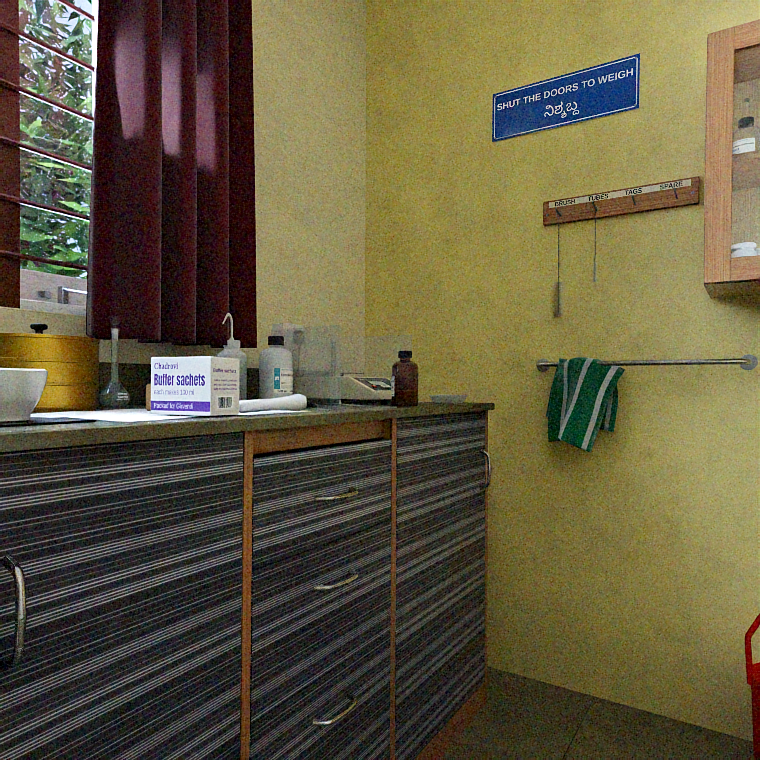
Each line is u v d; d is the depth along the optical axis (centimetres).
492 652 201.0
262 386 140.0
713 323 167.0
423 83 216.4
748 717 162.4
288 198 191.8
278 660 100.2
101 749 73.4
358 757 120.5
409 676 138.2
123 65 132.5
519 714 172.9
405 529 136.5
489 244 202.4
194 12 140.4
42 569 67.1
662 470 173.6
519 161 197.0
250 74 159.3
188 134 139.0
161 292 141.4
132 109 131.5
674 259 172.3
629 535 178.2
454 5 210.1
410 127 219.2
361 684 121.4
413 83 218.6
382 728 128.3
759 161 143.0
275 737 99.7
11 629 64.5
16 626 62.0
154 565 79.4
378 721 126.9
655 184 173.5
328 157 209.7
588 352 184.8
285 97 190.5
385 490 129.0
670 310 172.7
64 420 77.4
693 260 169.7
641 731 165.5
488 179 202.8
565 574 188.2
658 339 174.3
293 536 103.3
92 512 72.0
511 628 197.5
